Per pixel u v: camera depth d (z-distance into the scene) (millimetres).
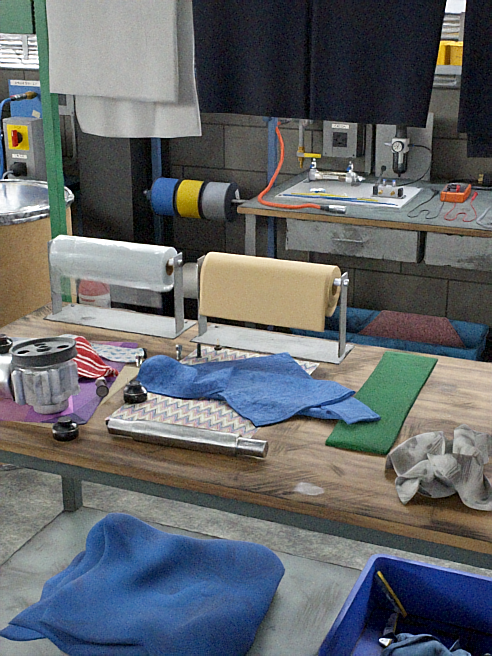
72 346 1940
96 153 4250
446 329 4000
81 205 4365
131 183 4229
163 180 4210
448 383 2128
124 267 2376
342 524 1667
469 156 2160
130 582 2424
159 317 2519
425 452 1744
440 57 3697
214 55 2231
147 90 2345
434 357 2268
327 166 4254
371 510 1637
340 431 1894
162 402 2039
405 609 2324
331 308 2234
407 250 3411
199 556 2413
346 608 2119
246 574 2323
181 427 1839
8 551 2982
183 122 2399
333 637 2031
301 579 2485
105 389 2056
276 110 2219
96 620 2327
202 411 1998
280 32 2162
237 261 2276
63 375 1954
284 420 1954
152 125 2446
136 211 4554
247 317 2269
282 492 1694
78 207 4625
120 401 2048
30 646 2246
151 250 2361
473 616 2257
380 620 2309
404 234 3397
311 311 2203
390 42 2084
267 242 4483
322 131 4213
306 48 2153
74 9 2345
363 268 4340
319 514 1654
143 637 2226
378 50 2099
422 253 3455
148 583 2423
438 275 4215
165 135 2435
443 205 3588
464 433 1721
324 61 2148
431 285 4242
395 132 3985
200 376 2156
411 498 1673
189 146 4482
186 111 2387
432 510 1636
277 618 2338
